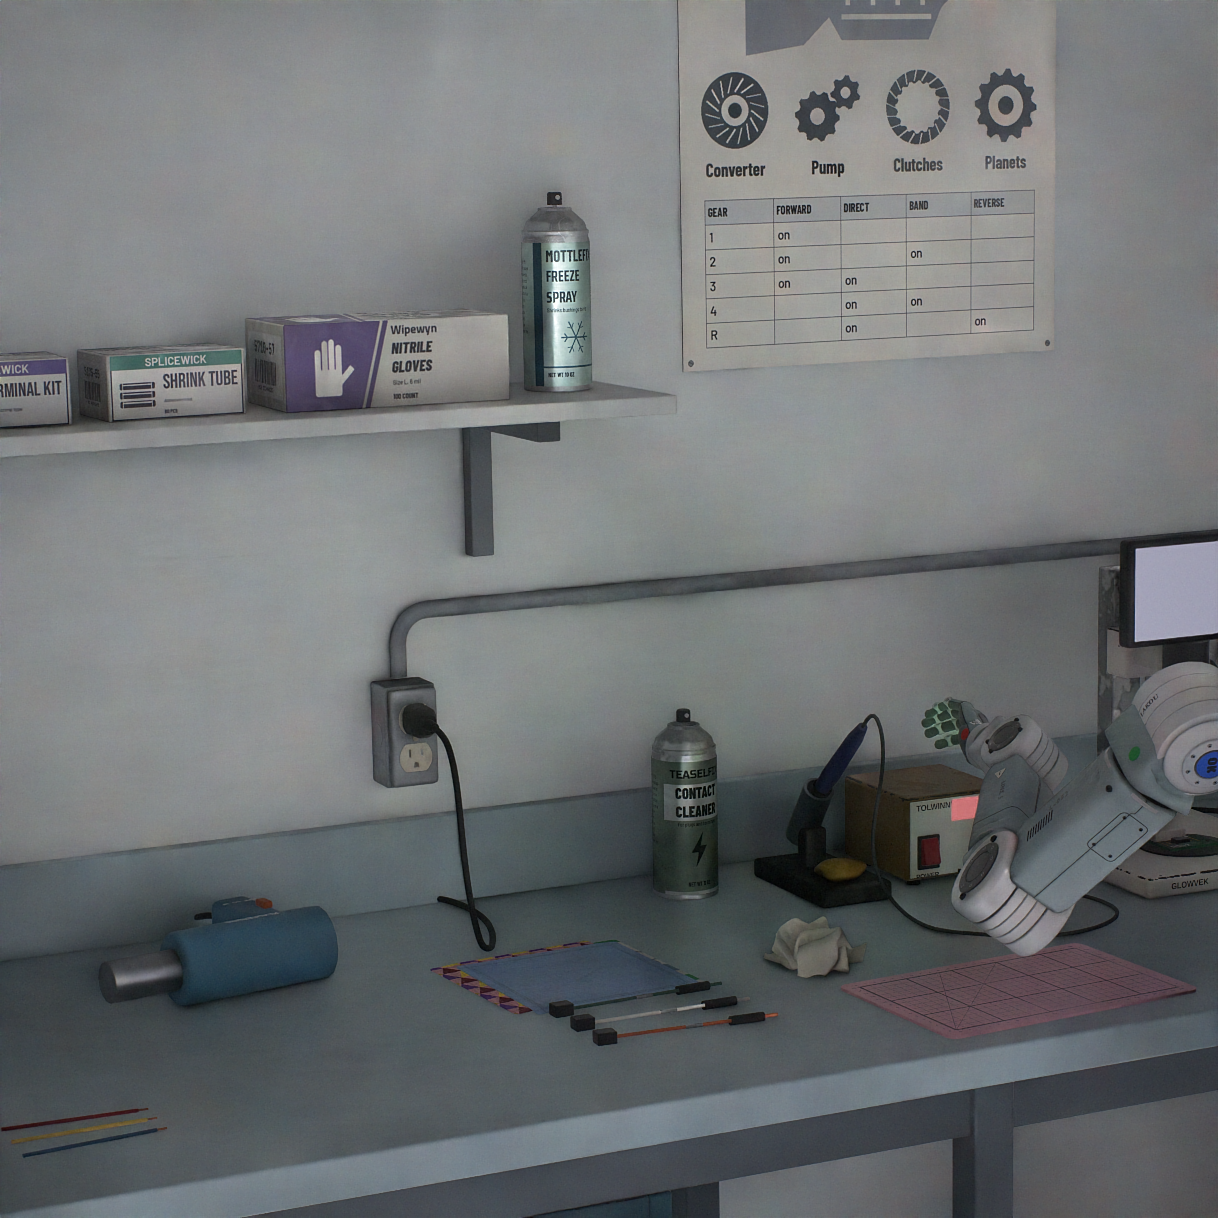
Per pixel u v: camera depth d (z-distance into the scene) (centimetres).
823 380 316.9
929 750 329.0
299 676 296.9
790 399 315.6
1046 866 244.5
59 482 284.0
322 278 292.1
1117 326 331.5
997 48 319.7
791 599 319.0
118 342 284.5
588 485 307.2
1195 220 333.8
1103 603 319.5
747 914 298.1
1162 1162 350.4
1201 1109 351.7
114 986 265.4
